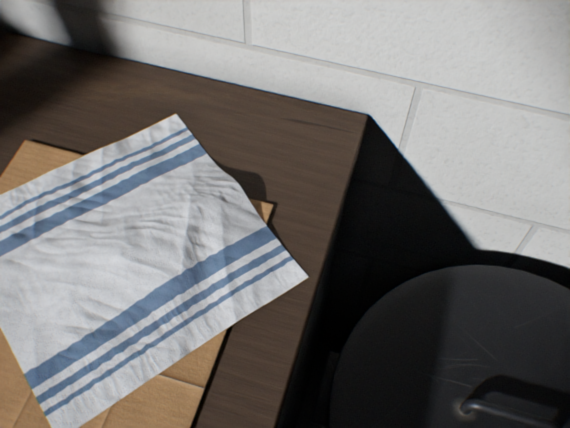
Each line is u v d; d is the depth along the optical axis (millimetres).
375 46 661
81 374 567
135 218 643
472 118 707
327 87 732
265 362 581
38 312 596
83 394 557
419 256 983
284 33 682
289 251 644
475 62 641
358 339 791
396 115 737
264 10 663
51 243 634
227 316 599
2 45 794
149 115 737
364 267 1062
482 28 605
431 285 834
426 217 890
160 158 701
